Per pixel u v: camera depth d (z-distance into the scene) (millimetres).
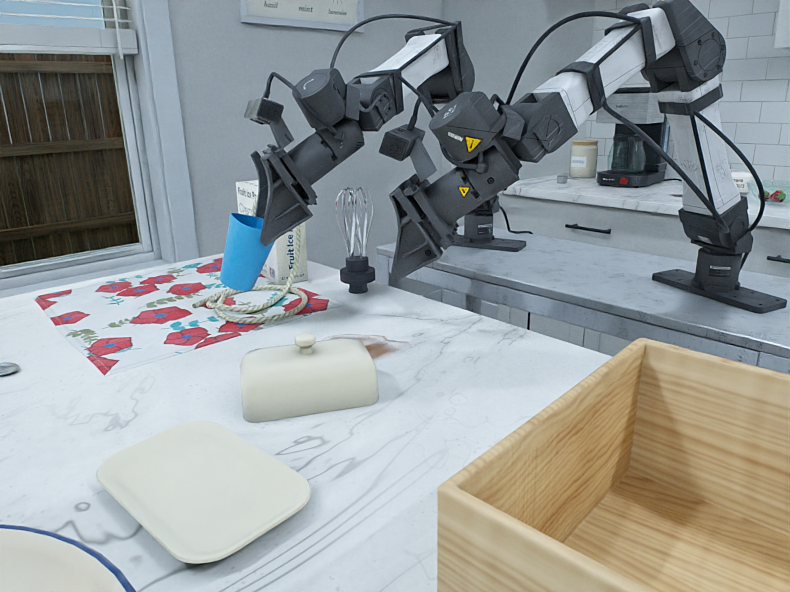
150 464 520
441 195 703
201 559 396
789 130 2002
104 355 769
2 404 646
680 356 438
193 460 525
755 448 415
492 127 666
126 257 2324
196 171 2336
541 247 1224
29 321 903
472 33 2930
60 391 674
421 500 475
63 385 688
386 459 532
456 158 678
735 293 880
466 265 1103
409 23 2913
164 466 517
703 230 865
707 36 718
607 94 711
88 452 551
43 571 313
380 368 715
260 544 431
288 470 493
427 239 709
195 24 2208
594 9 2426
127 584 281
